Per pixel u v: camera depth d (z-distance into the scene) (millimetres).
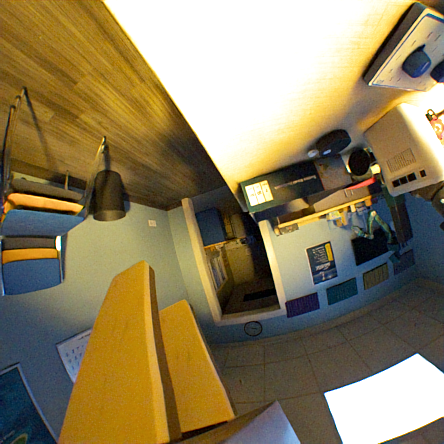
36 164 631
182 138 1105
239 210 5027
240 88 116
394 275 1670
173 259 2344
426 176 129
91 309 854
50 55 221
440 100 103
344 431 440
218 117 151
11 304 355
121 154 1015
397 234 1037
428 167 121
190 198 2588
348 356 1141
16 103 237
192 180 1934
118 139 857
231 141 204
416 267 1552
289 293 2068
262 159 284
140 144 1000
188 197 2519
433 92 92
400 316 1197
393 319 1233
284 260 2131
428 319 856
